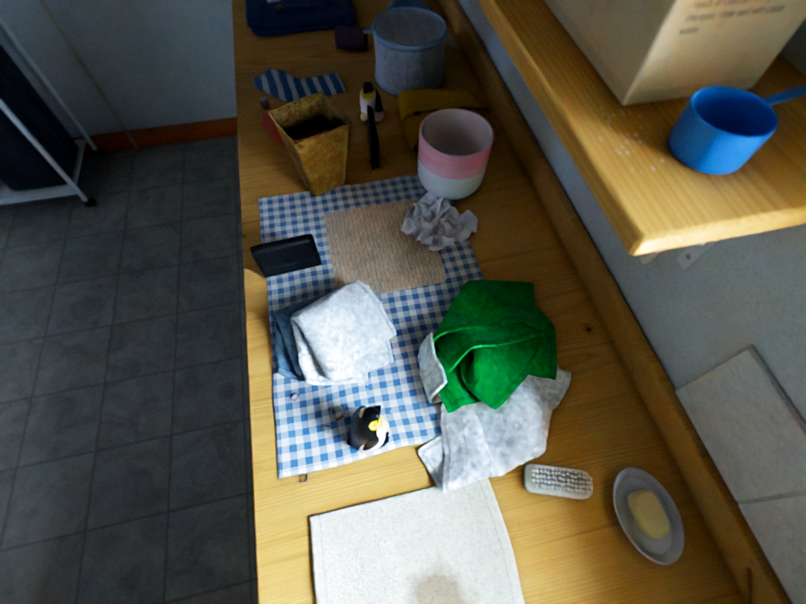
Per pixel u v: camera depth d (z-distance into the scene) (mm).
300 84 1060
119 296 1793
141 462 1467
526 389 642
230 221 2007
